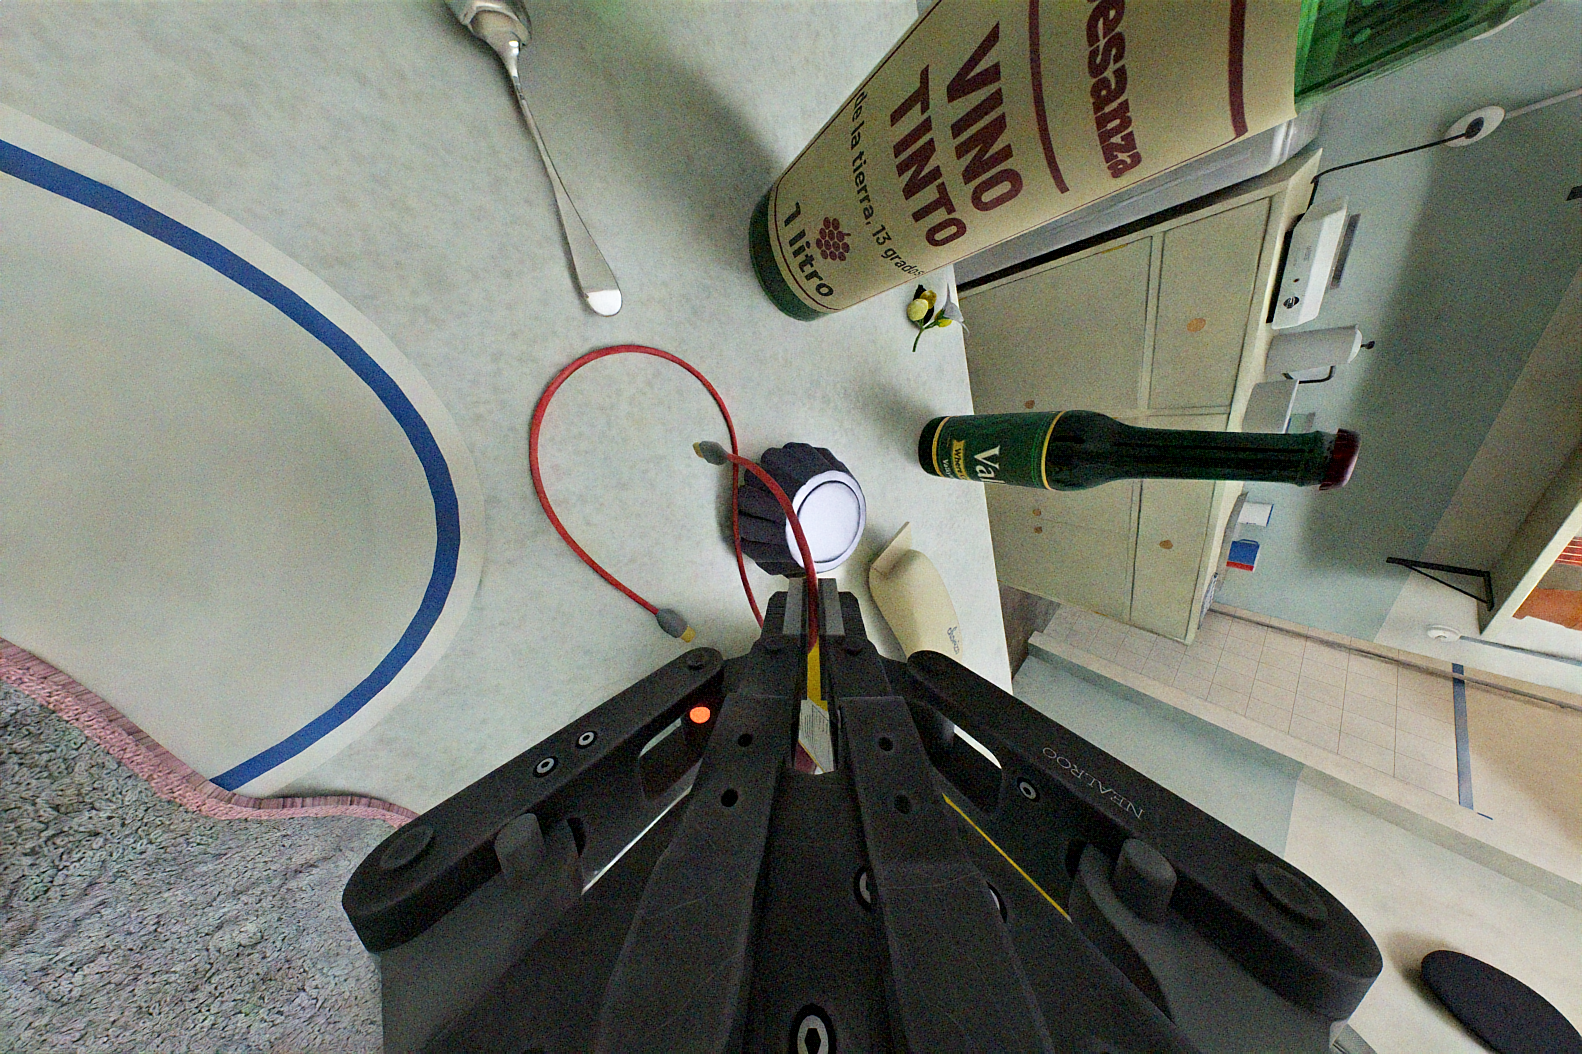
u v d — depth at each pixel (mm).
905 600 293
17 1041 112
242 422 119
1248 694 2119
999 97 98
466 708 171
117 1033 123
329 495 132
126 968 124
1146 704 2222
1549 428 890
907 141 119
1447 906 1390
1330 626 1390
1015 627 2536
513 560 171
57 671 106
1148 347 957
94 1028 120
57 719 104
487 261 148
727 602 245
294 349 115
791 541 211
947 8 102
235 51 109
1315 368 1100
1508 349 876
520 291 156
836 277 179
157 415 110
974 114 103
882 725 59
